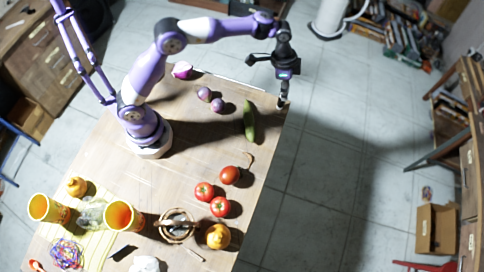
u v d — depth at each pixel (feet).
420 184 5.234
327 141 5.720
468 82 4.355
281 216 4.859
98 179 2.308
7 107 5.660
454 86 6.668
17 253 3.989
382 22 7.566
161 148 2.359
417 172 5.390
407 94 6.610
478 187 2.603
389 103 6.387
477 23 5.524
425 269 3.389
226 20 1.533
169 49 1.464
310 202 5.012
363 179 5.283
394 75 6.953
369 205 4.989
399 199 5.054
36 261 1.788
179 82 2.926
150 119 2.111
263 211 4.899
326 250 4.531
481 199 2.461
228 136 2.606
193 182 2.354
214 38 1.522
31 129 4.951
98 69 2.027
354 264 4.380
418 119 6.184
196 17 7.752
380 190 5.159
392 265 4.331
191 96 2.833
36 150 5.252
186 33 1.440
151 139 2.194
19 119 5.201
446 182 5.260
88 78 2.002
